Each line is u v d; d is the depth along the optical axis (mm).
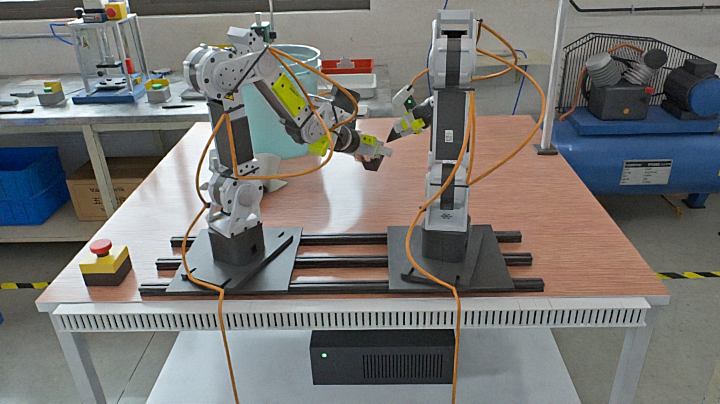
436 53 927
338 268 1081
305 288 999
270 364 1564
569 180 1410
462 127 980
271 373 1532
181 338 1674
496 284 976
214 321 989
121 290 1036
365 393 1457
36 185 2455
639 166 2328
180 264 1084
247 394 1466
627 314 960
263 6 2601
